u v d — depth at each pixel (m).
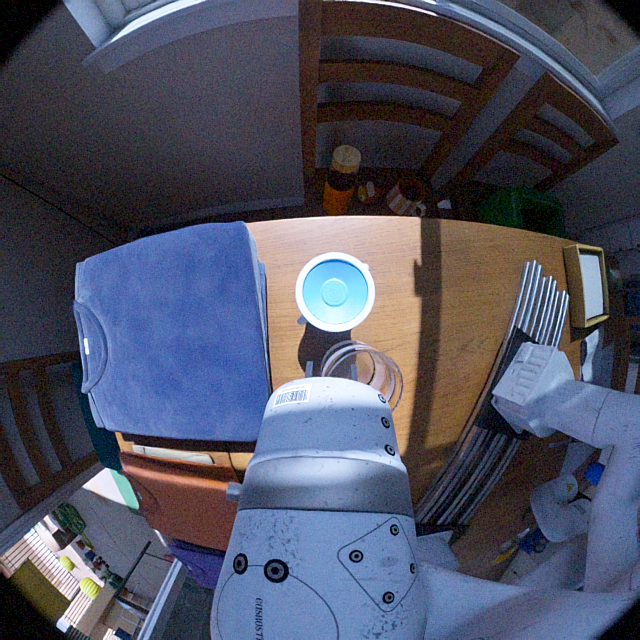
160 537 0.990
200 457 0.303
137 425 0.245
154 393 0.250
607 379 0.413
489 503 0.370
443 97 0.398
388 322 0.340
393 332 0.341
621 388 0.516
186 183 0.710
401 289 0.341
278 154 0.660
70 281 0.545
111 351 0.247
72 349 0.546
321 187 0.622
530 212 0.569
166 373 0.253
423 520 0.322
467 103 0.336
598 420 0.149
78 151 0.305
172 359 0.254
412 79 0.304
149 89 0.258
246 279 0.257
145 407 0.247
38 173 0.253
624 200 0.531
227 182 0.777
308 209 0.620
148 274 0.248
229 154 0.610
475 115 0.361
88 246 0.633
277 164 0.718
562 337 0.378
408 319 0.343
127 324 0.249
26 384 0.295
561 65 0.159
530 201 0.494
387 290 0.339
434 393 0.348
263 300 0.300
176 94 0.310
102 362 0.245
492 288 0.356
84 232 0.597
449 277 0.348
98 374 0.244
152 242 0.245
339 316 0.252
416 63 0.302
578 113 0.224
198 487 0.276
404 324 0.342
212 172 0.687
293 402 0.114
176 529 0.272
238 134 0.525
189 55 0.217
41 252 0.380
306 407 0.110
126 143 0.391
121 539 0.940
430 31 0.182
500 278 0.358
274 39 0.236
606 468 0.116
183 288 0.253
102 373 0.245
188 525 0.277
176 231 0.247
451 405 0.352
